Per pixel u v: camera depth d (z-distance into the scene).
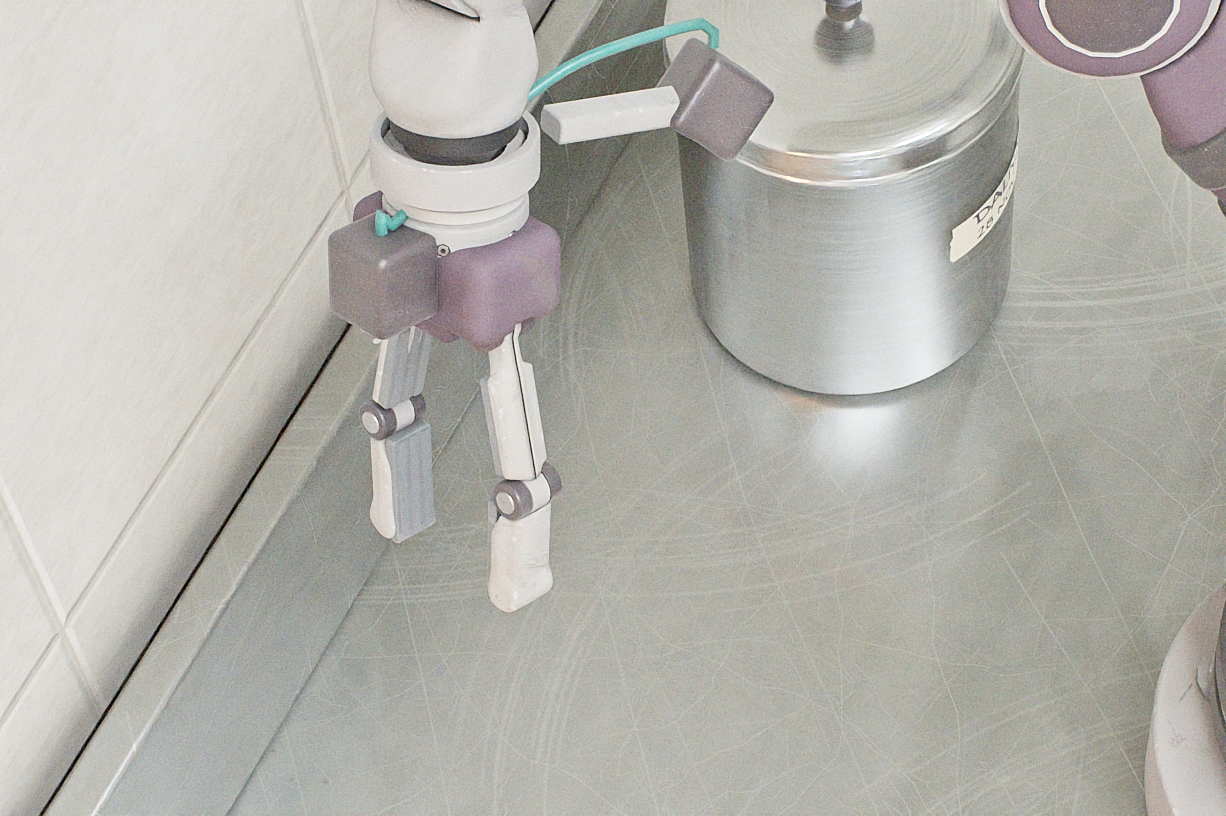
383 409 0.888
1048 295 1.233
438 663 1.164
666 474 1.202
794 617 1.162
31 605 0.995
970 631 1.152
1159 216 1.249
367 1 1.075
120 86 0.933
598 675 1.156
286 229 1.077
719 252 1.170
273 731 1.148
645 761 1.134
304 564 1.121
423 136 0.806
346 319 0.827
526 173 0.816
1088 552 1.167
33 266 0.921
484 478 1.208
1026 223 1.253
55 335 0.949
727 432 1.210
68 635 1.027
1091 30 0.795
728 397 1.219
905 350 1.187
